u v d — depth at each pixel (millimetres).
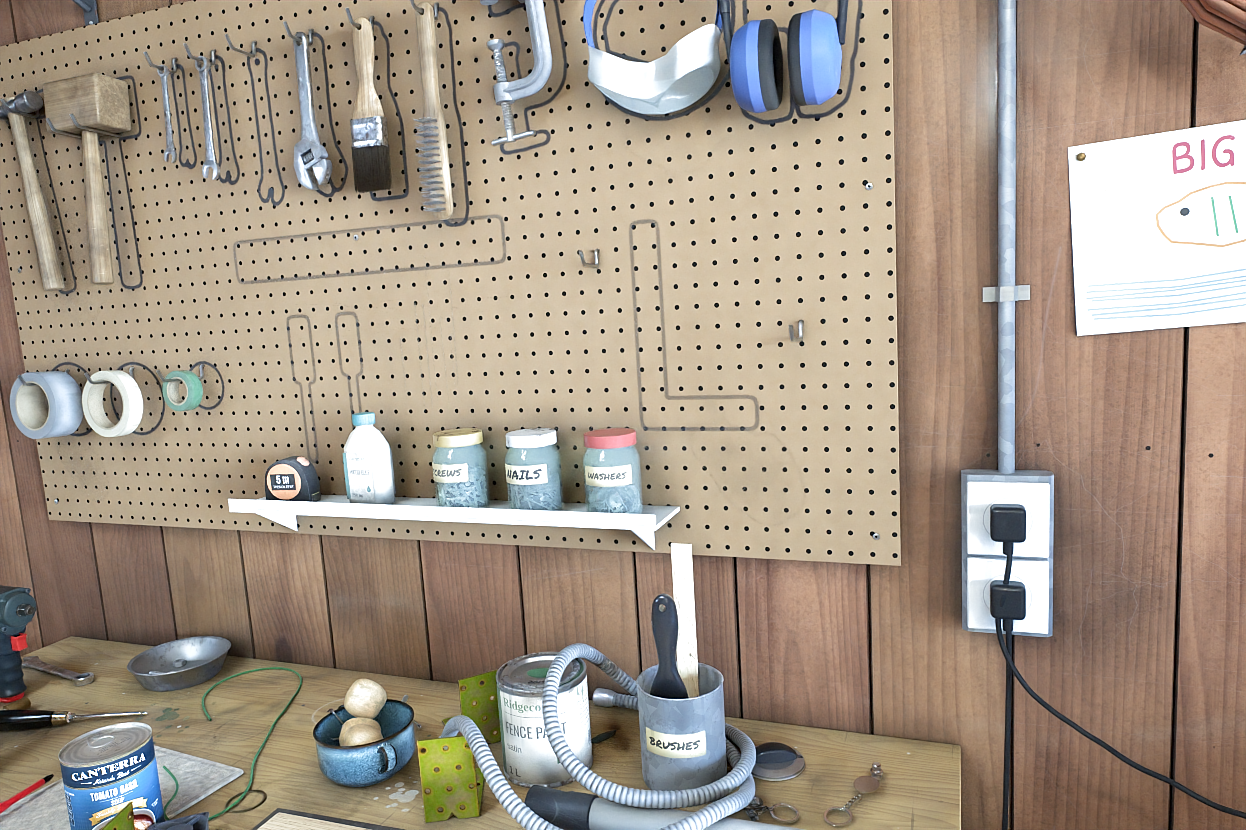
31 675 1431
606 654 1207
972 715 1039
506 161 1116
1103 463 946
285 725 1202
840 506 1030
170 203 1328
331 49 1184
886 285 973
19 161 1387
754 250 1020
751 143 1002
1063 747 1007
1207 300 887
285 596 1404
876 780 962
